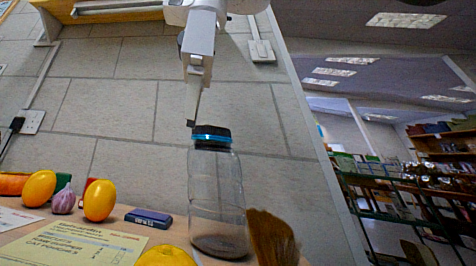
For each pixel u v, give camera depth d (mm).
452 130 5094
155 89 785
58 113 808
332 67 6614
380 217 2029
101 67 910
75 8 933
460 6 3691
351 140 9851
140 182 602
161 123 698
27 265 253
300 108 636
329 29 5069
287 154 570
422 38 4583
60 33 1125
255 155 584
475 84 4138
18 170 700
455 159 5381
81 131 741
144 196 579
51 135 756
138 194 585
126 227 411
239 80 736
